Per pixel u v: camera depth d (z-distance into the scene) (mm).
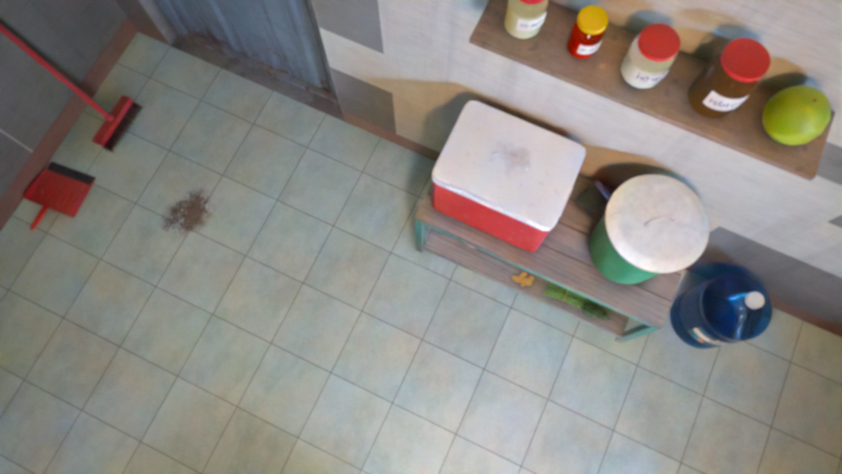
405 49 2149
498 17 1580
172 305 2772
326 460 2585
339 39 2294
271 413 2639
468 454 2588
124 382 2679
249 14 2653
